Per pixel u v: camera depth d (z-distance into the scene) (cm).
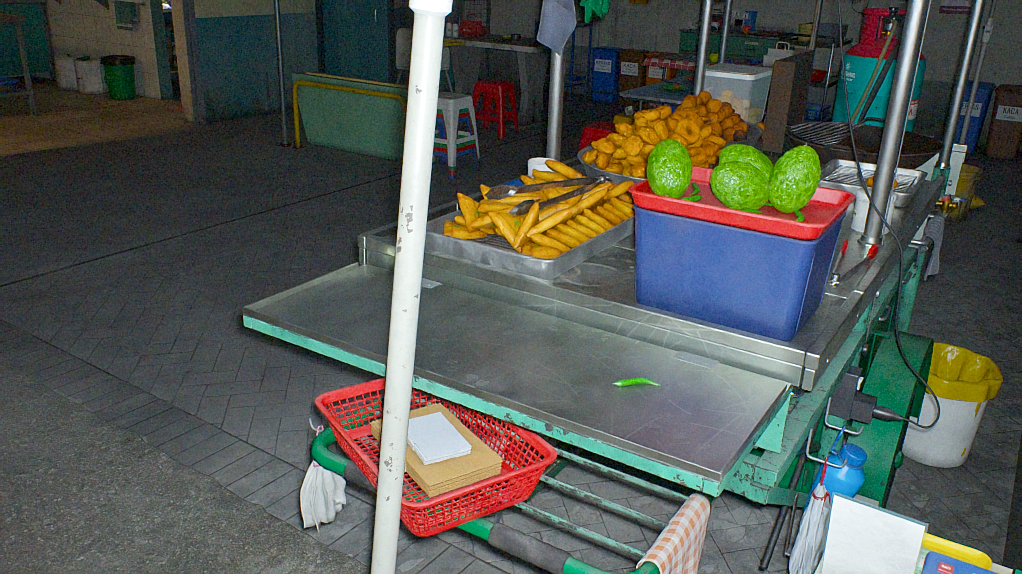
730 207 128.2
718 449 103.5
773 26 852.4
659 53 892.5
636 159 198.7
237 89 785.0
